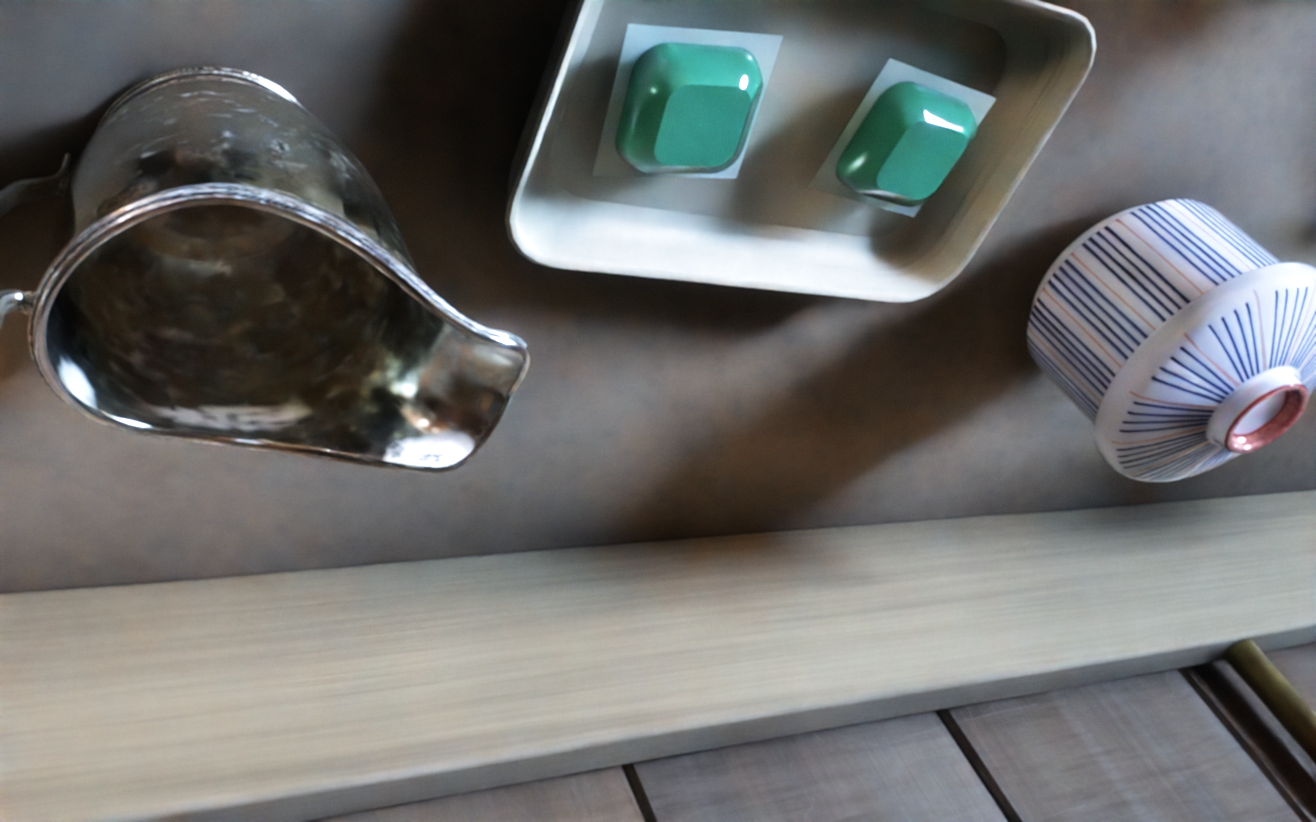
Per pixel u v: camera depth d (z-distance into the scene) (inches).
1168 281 16.32
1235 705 21.85
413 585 17.11
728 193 14.85
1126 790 19.33
